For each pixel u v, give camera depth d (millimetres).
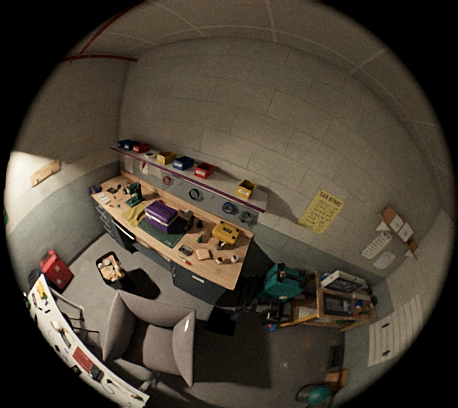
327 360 806
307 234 1189
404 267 726
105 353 253
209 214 1418
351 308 929
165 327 799
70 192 868
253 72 649
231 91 776
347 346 862
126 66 678
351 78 394
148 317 712
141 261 1621
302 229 1181
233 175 1137
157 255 1587
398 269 839
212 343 1067
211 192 1283
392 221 616
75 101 417
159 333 723
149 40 405
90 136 878
